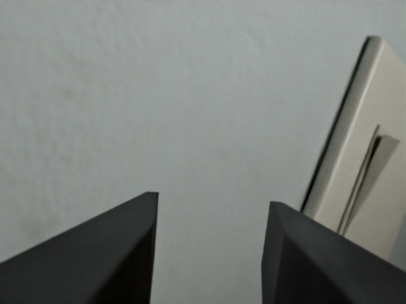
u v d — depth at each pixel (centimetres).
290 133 22.4
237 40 19.2
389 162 25.1
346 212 25.1
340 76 23.9
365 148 25.2
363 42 24.5
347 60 23.9
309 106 22.8
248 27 19.5
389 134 26.1
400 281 7.2
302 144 23.1
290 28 21.0
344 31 23.3
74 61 15.2
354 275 7.3
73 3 14.8
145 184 17.9
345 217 25.1
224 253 21.3
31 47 14.3
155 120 17.6
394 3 25.5
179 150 18.6
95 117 16.1
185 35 17.6
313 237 8.5
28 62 14.4
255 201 21.8
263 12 19.8
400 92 26.2
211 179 19.9
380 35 25.3
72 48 15.1
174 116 18.1
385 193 25.9
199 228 20.0
